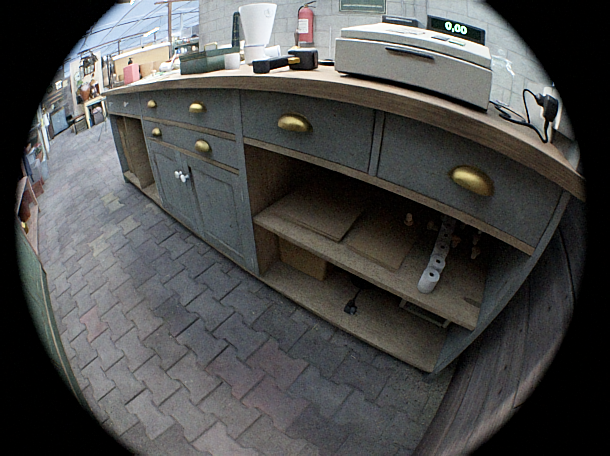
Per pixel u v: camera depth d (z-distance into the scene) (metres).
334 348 0.964
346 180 1.103
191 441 0.600
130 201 1.787
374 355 0.928
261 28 0.819
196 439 0.615
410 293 0.671
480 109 0.415
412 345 0.842
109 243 1.402
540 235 0.343
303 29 2.199
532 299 0.454
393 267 0.729
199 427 0.656
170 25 3.796
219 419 0.700
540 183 0.308
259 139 0.700
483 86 0.336
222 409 0.734
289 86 0.506
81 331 0.866
